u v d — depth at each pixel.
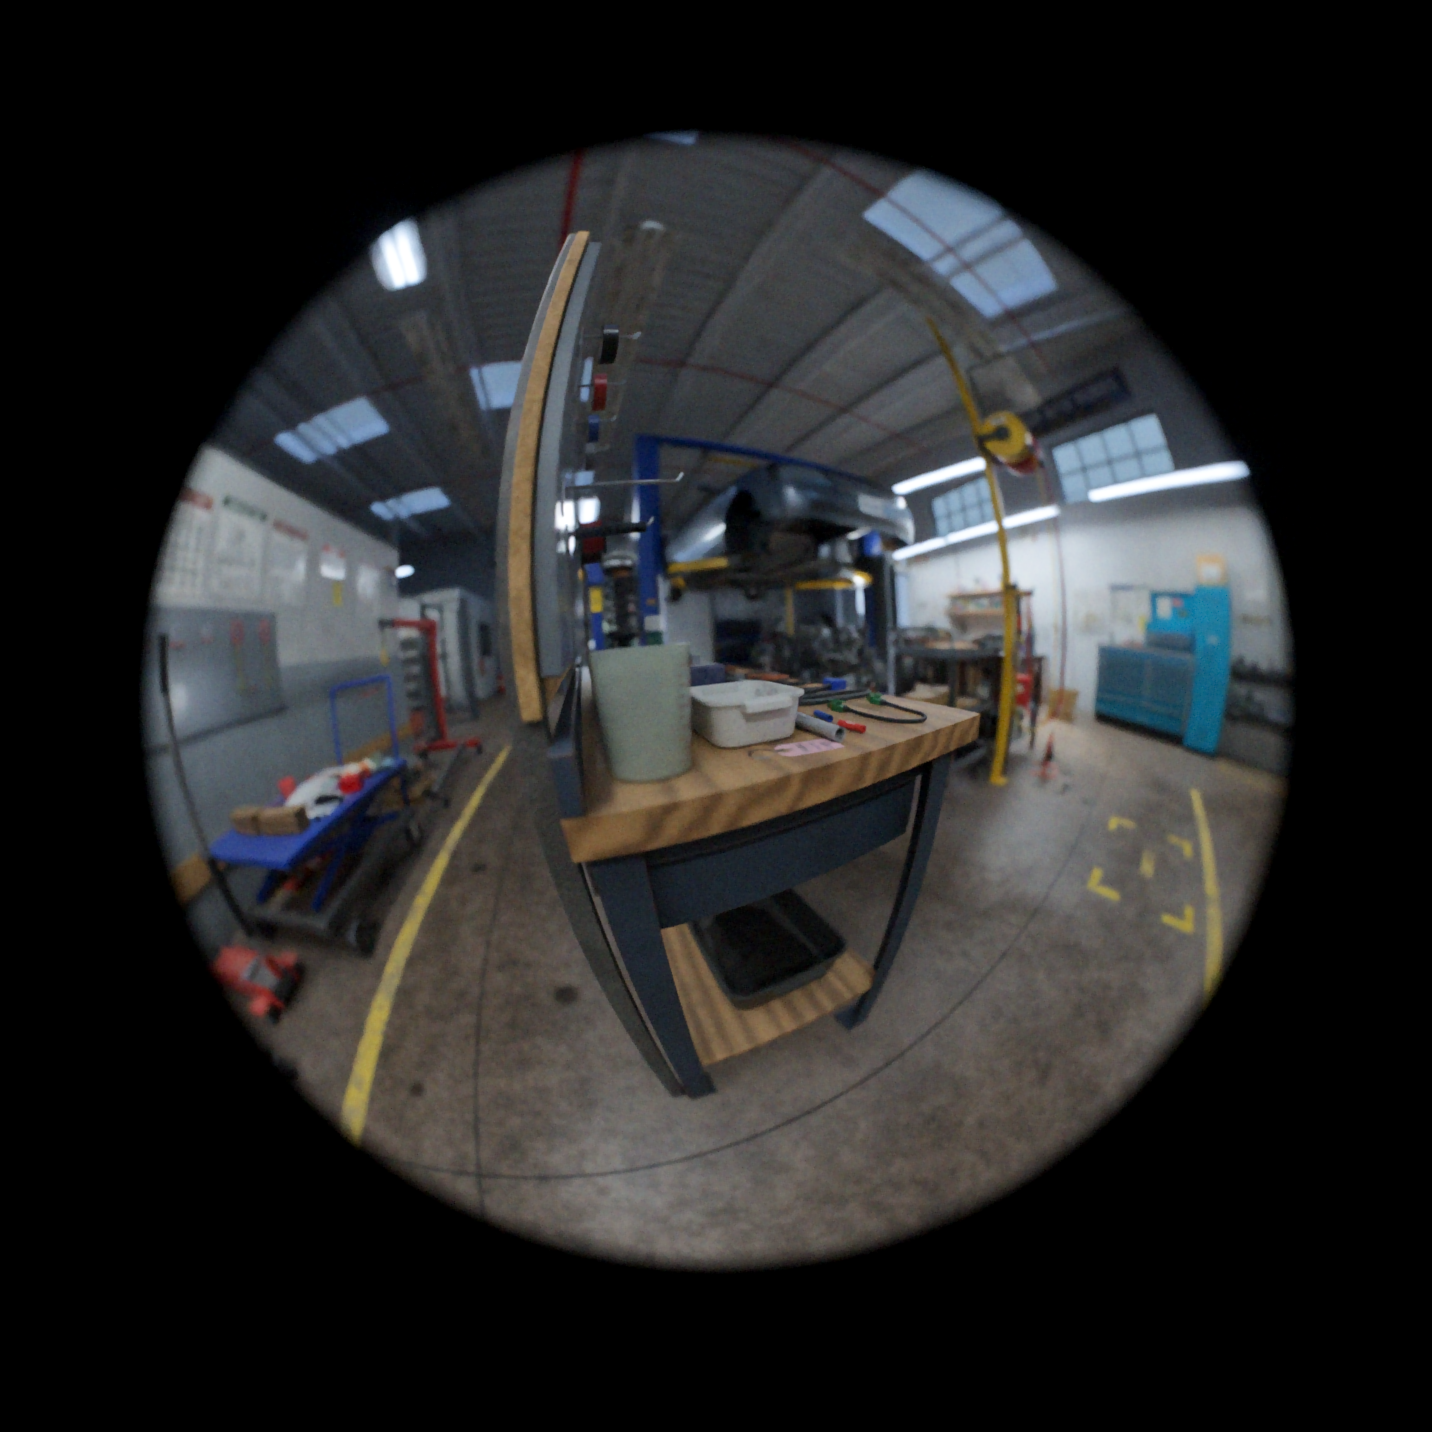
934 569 6.219
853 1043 0.538
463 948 0.806
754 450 3.907
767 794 0.288
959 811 1.598
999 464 1.451
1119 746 1.779
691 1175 0.206
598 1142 0.266
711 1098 0.424
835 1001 0.528
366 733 1.983
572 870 0.276
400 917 0.838
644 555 3.585
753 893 0.424
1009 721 1.837
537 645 0.236
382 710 2.308
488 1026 0.528
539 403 0.184
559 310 0.155
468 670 4.682
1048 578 3.389
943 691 1.951
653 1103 0.402
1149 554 1.540
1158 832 0.696
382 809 1.714
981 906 0.899
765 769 0.308
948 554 5.663
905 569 7.066
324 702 1.414
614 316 0.986
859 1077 0.429
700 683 0.535
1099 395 1.171
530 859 1.446
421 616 4.180
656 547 3.651
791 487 2.367
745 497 3.238
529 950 0.882
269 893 0.400
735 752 0.359
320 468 2.218
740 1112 0.380
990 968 0.623
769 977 0.624
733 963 0.677
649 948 0.303
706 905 0.398
